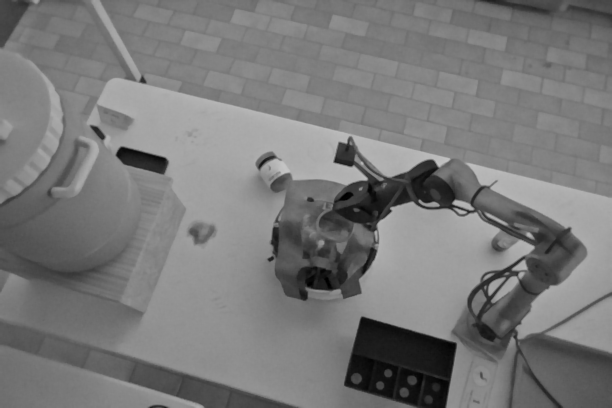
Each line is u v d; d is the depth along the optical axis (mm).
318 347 1177
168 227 1208
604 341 1181
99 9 1346
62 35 2401
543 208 1296
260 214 1292
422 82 2305
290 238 1160
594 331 1189
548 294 1220
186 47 2375
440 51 2365
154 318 1201
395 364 1109
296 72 2325
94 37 2396
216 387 1851
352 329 1191
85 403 1136
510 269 859
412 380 1116
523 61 2345
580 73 2321
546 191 1313
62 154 771
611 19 2428
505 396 1140
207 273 1239
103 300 1216
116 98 1413
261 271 1240
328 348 1177
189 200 1306
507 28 2410
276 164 1263
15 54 774
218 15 2440
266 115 1393
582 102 2268
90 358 1887
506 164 2161
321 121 2236
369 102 2269
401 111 2253
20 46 2379
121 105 1405
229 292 1222
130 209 1045
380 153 1352
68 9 2455
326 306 1210
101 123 1385
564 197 1307
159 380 1860
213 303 1213
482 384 1147
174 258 1252
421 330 1190
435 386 1112
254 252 1257
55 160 758
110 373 1869
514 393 1123
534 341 1174
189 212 1294
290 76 2318
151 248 1141
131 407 1133
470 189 828
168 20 2430
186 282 1231
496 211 789
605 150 2184
